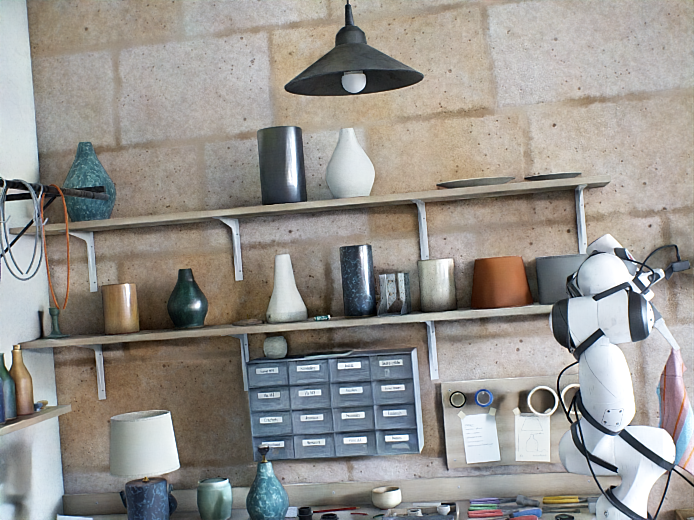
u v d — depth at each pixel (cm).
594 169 328.7
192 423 349.9
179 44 349.6
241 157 346.6
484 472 334.8
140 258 352.5
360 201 314.6
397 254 338.8
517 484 330.9
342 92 275.0
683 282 324.8
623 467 237.2
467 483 333.3
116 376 354.1
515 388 330.8
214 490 329.6
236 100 346.6
